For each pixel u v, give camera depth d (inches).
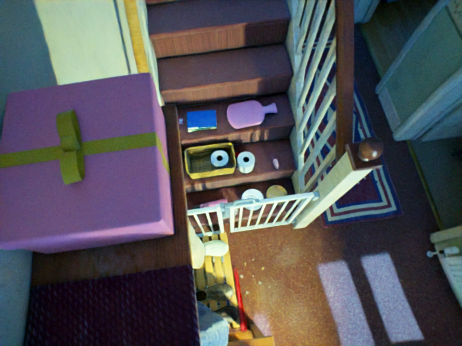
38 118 14.48
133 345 14.29
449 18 71.58
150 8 67.62
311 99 61.66
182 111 76.14
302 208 70.26
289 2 65.53
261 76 69.87
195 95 73.38
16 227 12.59
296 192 83.11
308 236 87.78
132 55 49.03
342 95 46.83
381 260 84.94
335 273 84.01
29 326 14.78
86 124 14.29
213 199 84.11
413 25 115.76
